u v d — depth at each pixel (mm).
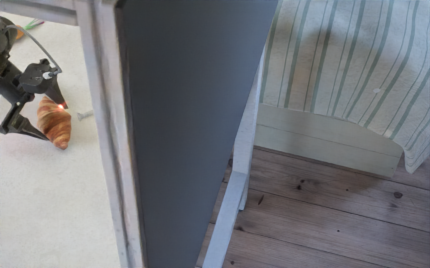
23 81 1310
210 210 1330
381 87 1996
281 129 2315
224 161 1361
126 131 653
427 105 2006
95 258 1316
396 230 2294
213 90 1032
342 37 1977
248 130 1969
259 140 2393
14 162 1422
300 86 2091
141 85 635
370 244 2269
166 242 951
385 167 2323
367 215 2322
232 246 2265
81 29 558
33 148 1439
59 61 1554
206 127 1050
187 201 1042
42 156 1429
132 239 824
